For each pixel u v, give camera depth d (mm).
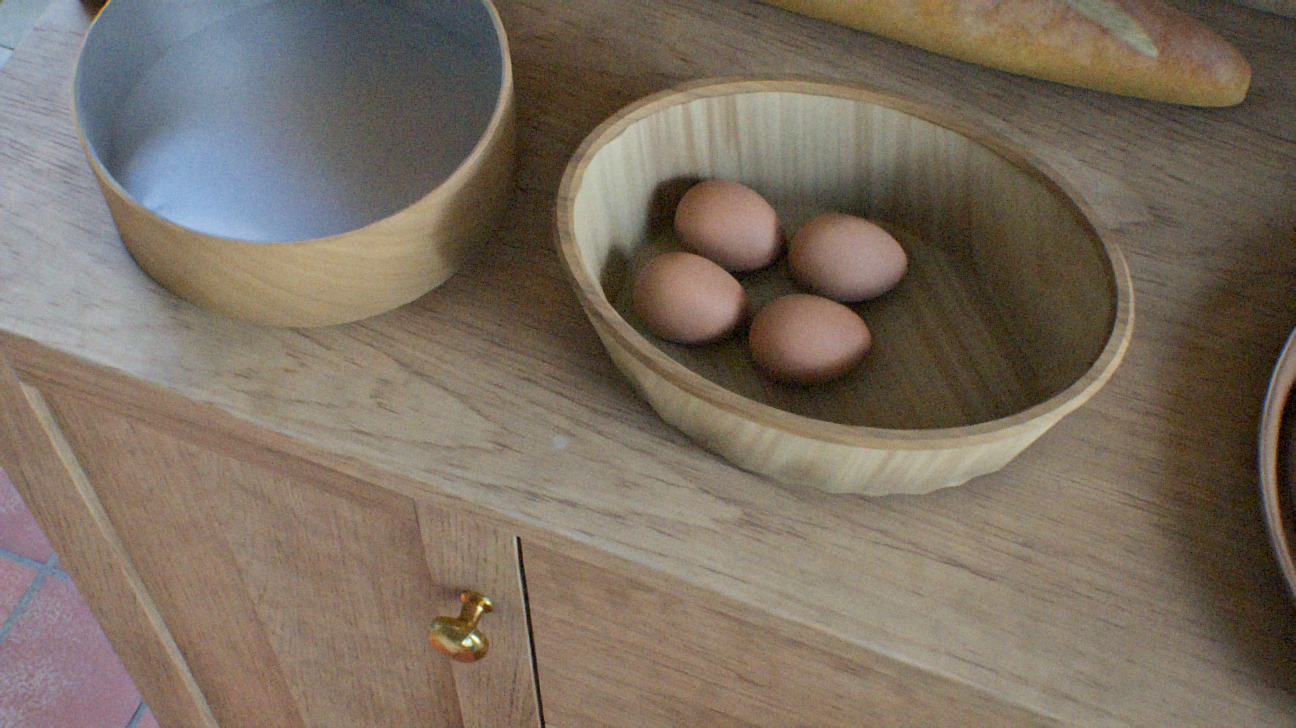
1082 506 838
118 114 950
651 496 843
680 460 853
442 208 865
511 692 1067
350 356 886
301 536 1020
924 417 856
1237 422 860
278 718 1325
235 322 897
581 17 1000
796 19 997
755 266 883
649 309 855
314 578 1066
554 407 869
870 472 808
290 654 1197
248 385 878
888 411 858
